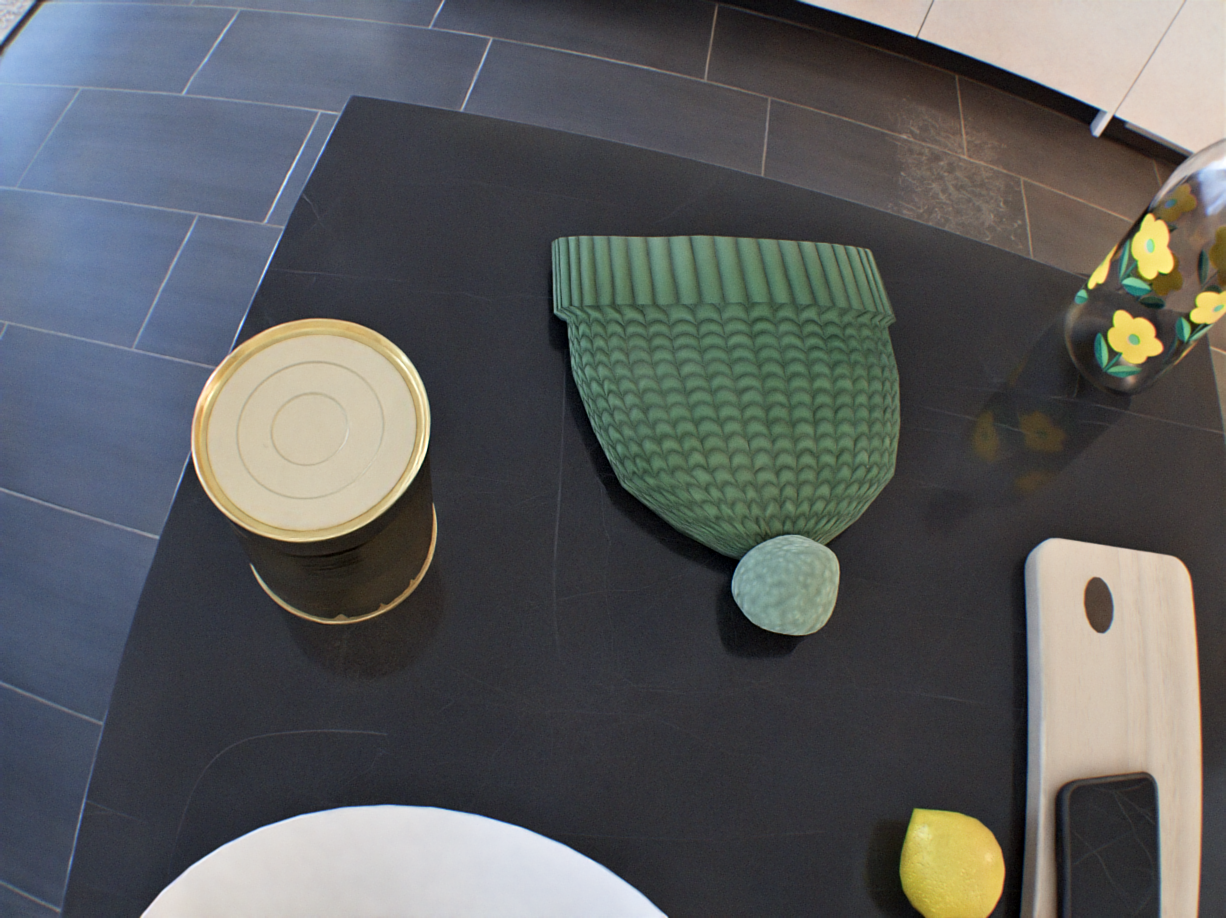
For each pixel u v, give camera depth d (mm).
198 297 1581
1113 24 1776
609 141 631
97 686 1274
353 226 577
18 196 1639
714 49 2012
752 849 446
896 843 453
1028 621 511
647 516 517
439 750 450
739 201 622
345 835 380
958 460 556
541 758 455
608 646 484
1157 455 581
